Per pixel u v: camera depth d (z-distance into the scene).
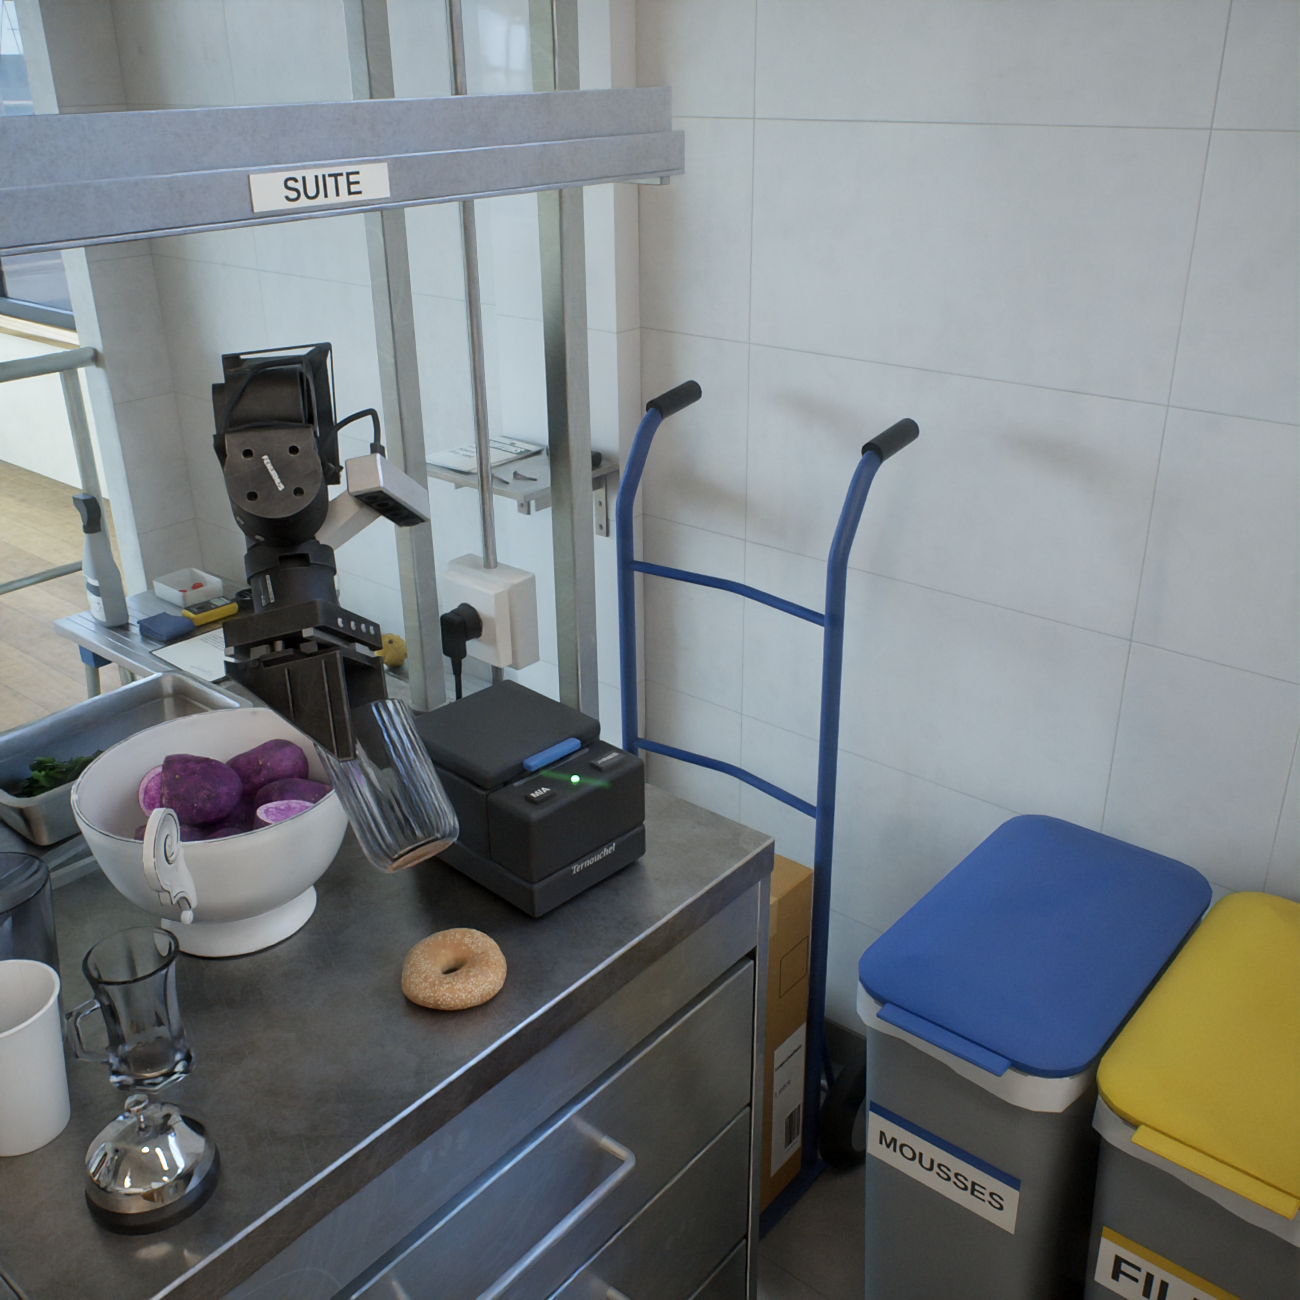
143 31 2.569
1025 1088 1.287
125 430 2.870
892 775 1.959
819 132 1.689
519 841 1.099
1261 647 1.536
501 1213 1.060
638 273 1.956
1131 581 1.614
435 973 1.029
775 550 1.963
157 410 2.916
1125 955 1.402
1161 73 1.404
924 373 1.705
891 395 1.747
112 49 2.635
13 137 0.651
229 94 2.458
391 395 1.341
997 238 1.581
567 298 1.143
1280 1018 1.295
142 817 1.151
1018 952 1.395
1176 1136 1.185
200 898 1.018
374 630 0.925
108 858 1.016
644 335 1.992
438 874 1.195
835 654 1.652
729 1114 1.331
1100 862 1.546
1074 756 1.746
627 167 0.976
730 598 2.054
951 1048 1.298
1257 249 1.399
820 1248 1.889
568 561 1.249
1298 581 1.484
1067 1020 1.309
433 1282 1.013
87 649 2.712
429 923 1.128
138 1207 0.825
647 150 0.987
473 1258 1.046
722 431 1.954
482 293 2.191
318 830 1.047
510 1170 1.054
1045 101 1.492
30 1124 0.888
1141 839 1.722
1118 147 1.457
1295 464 1.445
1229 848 1.645
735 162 1.786
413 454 1.369
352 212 0.800
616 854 1.175
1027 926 1.436
